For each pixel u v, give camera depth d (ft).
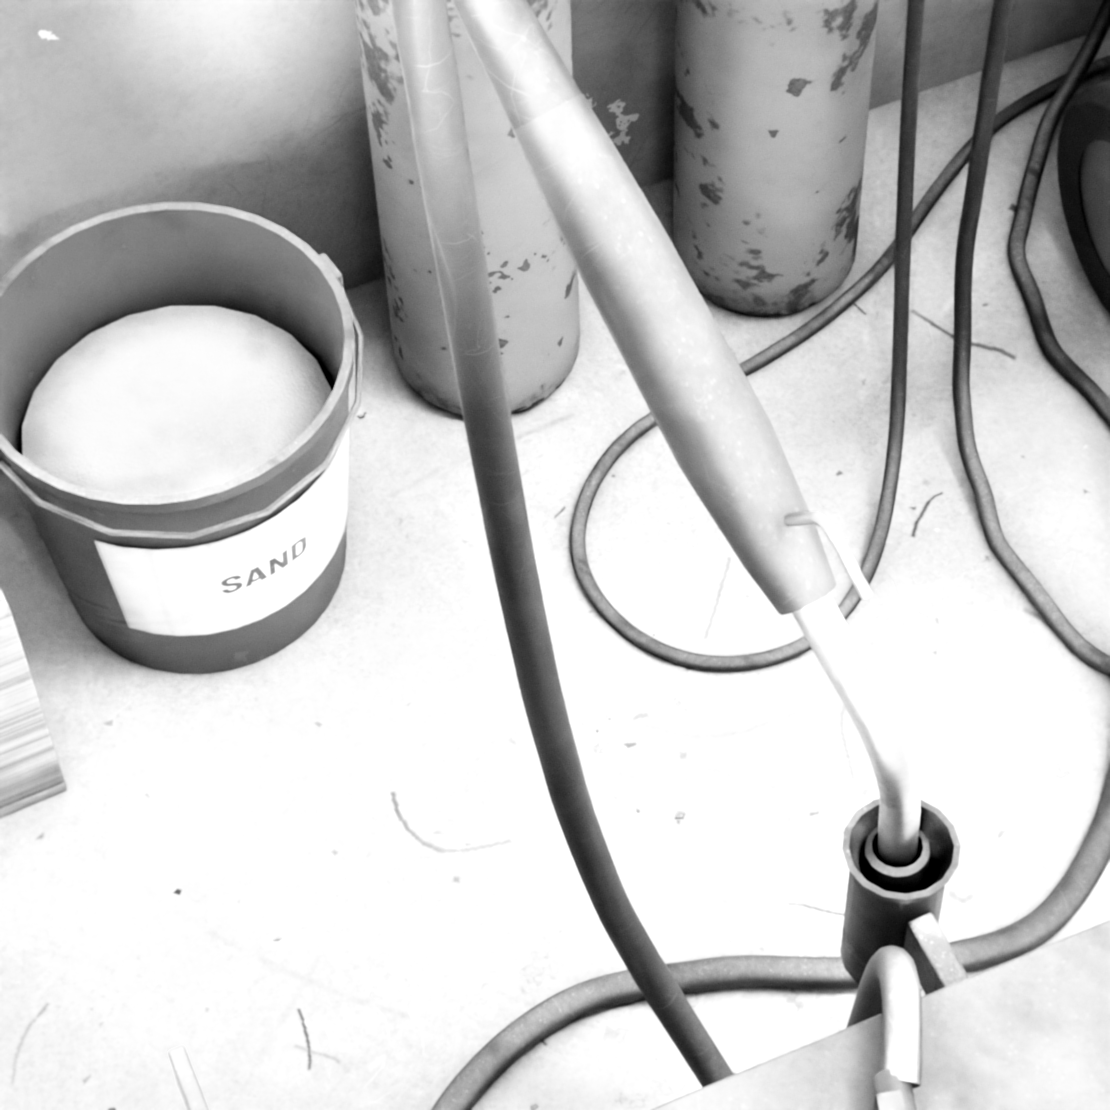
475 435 4.281
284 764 6.640
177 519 6.168
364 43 6.280
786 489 3.236
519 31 3.157
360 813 6.564
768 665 6.740
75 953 6.385
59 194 6.745
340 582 6.917
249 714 6.717
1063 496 7.011
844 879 6.444
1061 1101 3.146
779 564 3.238
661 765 6.617
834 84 6.679
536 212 6.603
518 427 7.163
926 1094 3.153
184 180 6.876
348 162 7.058
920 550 6.932
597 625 6.833
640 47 7.170
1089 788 6.560
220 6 6.500
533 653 4.752
